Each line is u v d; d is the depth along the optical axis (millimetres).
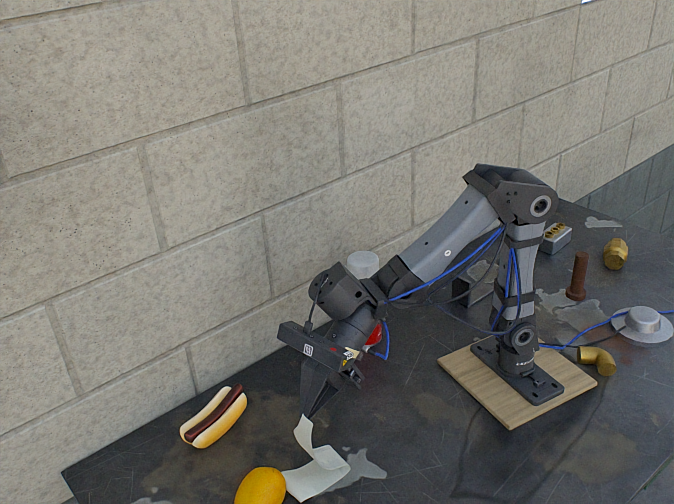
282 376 1296
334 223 1343
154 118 996
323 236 1336
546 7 1535
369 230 1423
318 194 1283
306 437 1022
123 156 988
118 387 1143
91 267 1022
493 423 1160
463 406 1200
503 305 1130
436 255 1019
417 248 1045
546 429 1142
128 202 1022
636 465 1066
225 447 1148
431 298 1490
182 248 1124
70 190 954
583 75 1759
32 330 997
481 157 1594
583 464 1074
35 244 950
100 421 1145
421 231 1549
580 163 1932
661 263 1558
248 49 1058
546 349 1303
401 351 1340
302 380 1027
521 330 1150
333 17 1145
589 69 1768
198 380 1262
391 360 1318
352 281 1004
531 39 1546
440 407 1201
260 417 1205
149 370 1174
